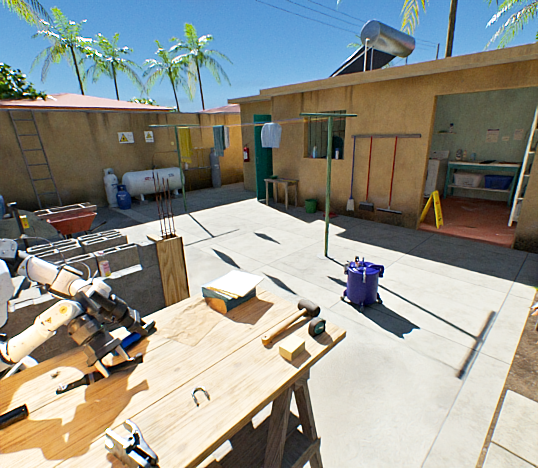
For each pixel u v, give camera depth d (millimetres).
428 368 2197
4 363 938
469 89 4130
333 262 3984
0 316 1163
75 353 1201
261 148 7294
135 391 1015
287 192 6532
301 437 1382
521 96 6213
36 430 890
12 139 6108
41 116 6350
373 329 2639
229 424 890
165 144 8344
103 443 847
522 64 3695
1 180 6125
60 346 2234
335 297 3158
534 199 3929
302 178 6633
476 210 6177
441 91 4369
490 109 6623
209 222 5925
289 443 1357
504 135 6562
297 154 6566
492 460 1580
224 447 1324
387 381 2096
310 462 1548
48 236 5363
